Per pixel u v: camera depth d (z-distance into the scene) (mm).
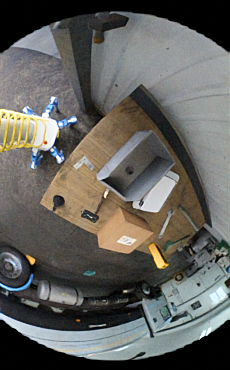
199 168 471
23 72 458
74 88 477
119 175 450
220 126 174
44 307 1160
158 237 724
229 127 145
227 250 625
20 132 473
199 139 310
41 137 769
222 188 354
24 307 549
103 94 567
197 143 340
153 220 620
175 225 711
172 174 474
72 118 791
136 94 281
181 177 529
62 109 912
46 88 729
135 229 457
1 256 1127
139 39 78
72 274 2412
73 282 2786
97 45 141
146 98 268
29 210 1320
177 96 211
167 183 433
